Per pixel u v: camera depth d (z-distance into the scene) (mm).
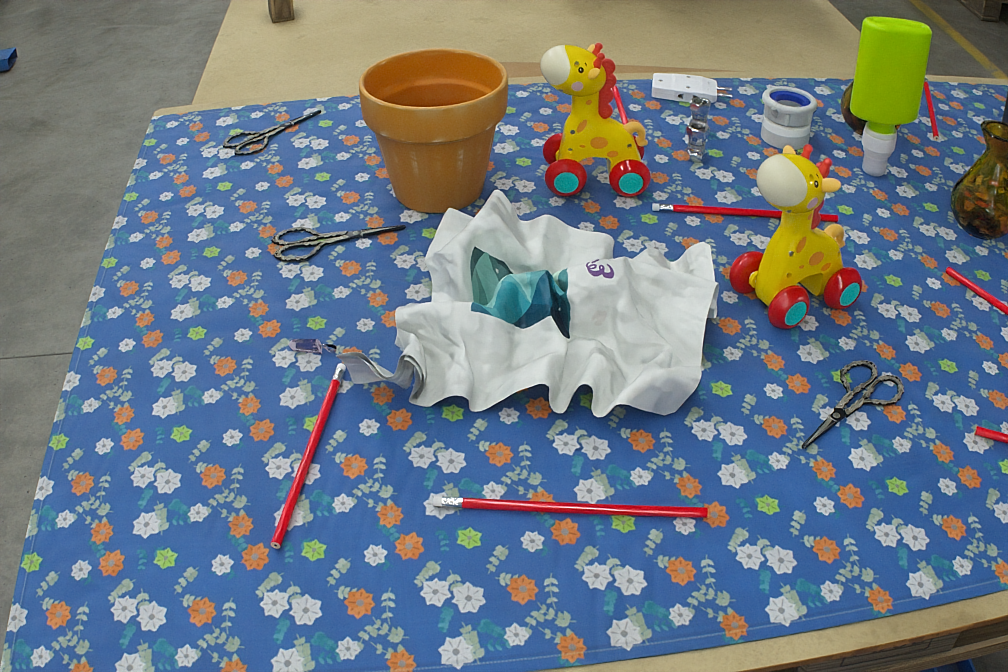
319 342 858
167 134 1173
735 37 1910
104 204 2736
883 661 749
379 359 853
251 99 1239
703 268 898
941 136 1184
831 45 1905
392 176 1011
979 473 746
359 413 803
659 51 1841
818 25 1987
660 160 1110
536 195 1051
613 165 1039
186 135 1169
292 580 675
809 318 896
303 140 1149
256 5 2061
